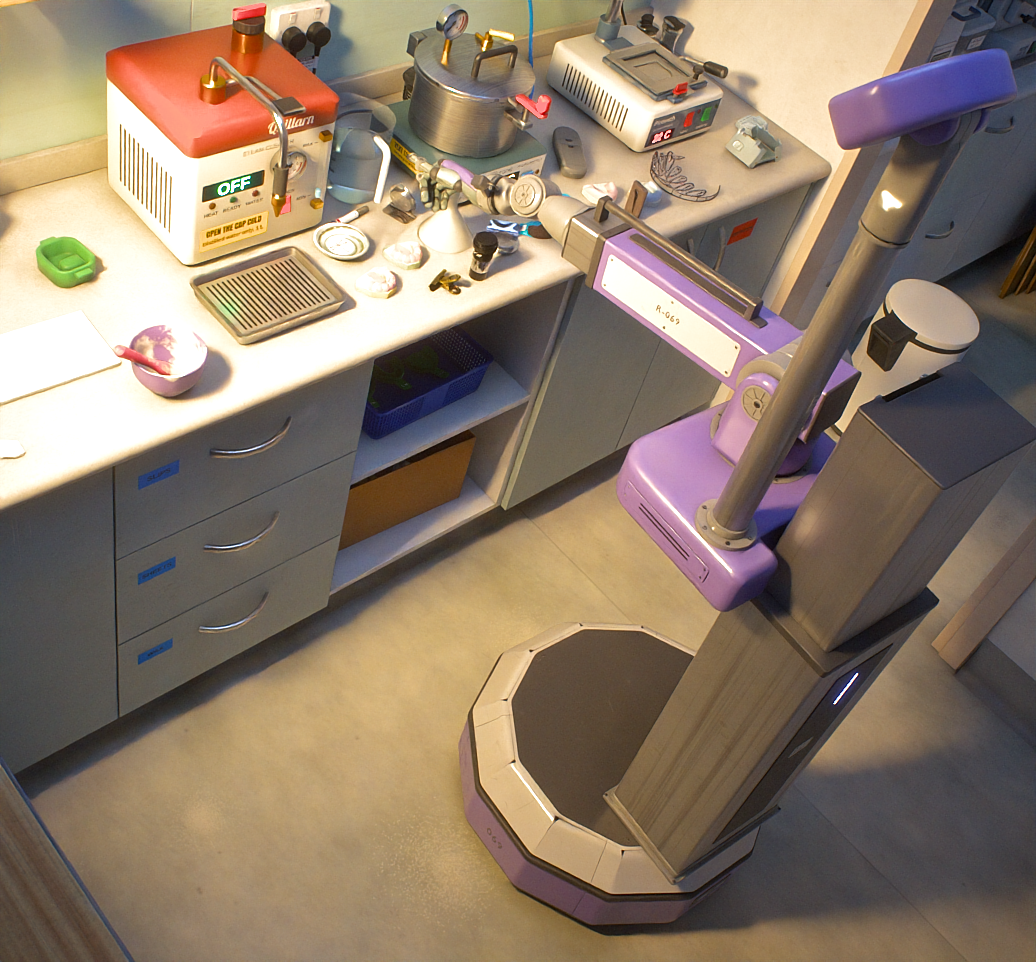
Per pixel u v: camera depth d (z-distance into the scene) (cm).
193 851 226.6
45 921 58.6
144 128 190.3
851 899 250.5
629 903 222.5
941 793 273.3
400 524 270.7
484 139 224.2
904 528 152.9
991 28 326.4
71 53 194.9
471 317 211.2
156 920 216.6
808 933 243.2
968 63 117.1
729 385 177.3
